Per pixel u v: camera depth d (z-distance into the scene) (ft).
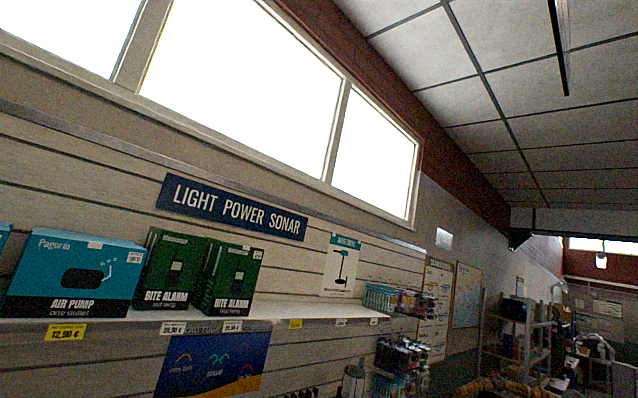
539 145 7.922
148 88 3.047
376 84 5.728
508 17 4.436
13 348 2.113
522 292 15.827
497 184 11.503
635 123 6.206
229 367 3.327
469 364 9.588
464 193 9.349
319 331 4.391
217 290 2.563
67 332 1.770
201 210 3.083
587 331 29.270
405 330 6.300
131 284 2.076
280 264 3.868
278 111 4.272
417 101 7.001
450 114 7.359
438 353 7.719
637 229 11.019
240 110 3.823
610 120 6.282
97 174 2.471
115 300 2.009
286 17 4.203
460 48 5.218
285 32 4.343
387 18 4.919
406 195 6.952
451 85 6.258
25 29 2.398
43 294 1.758
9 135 2.107
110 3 2.816
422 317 5.494
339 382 4.716
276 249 3.823
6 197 2.093
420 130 7.106
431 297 5.948
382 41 5.446
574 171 8.998
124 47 2.840
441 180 8.016
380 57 5.838
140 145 2.790
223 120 3.650
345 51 5.039
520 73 5.502
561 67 2.360
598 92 5.556
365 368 5.233
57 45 2.539
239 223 3.405
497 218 12.271
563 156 8.233
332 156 4.906
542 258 21.370
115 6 2.845
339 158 5.259
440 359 7.811
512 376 11.710
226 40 3.686
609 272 29.462
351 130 5.517
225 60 3.674
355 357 5.024
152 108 2.940
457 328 8.741
